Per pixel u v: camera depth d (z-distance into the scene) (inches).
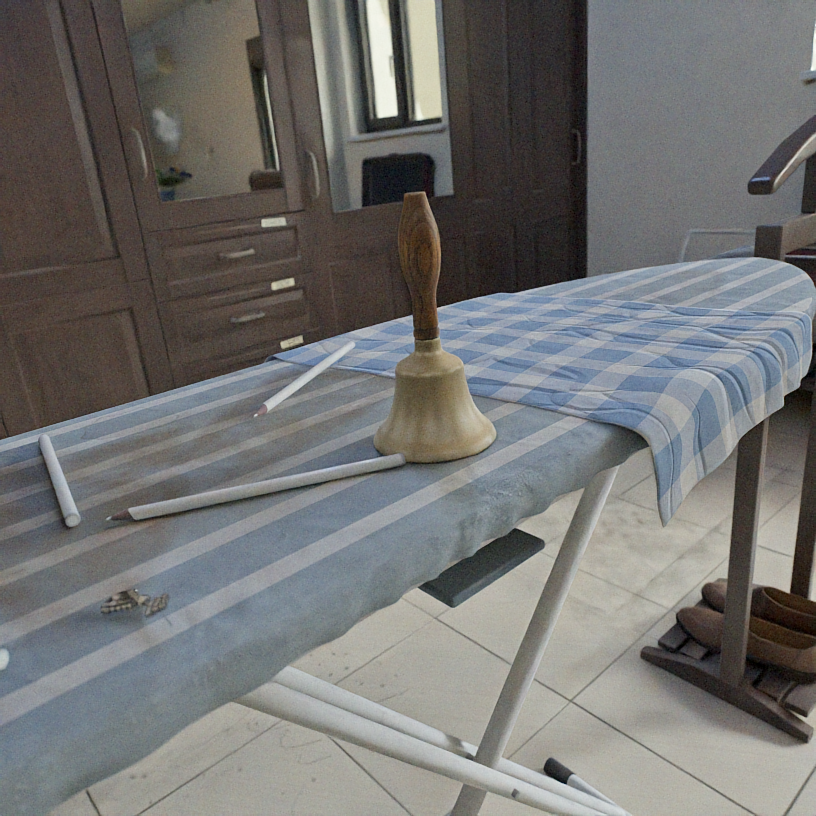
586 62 128.86
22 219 72.89
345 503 15.14
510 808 46.84
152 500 16.18
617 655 59.74
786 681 52.84
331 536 13.85
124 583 12.92
